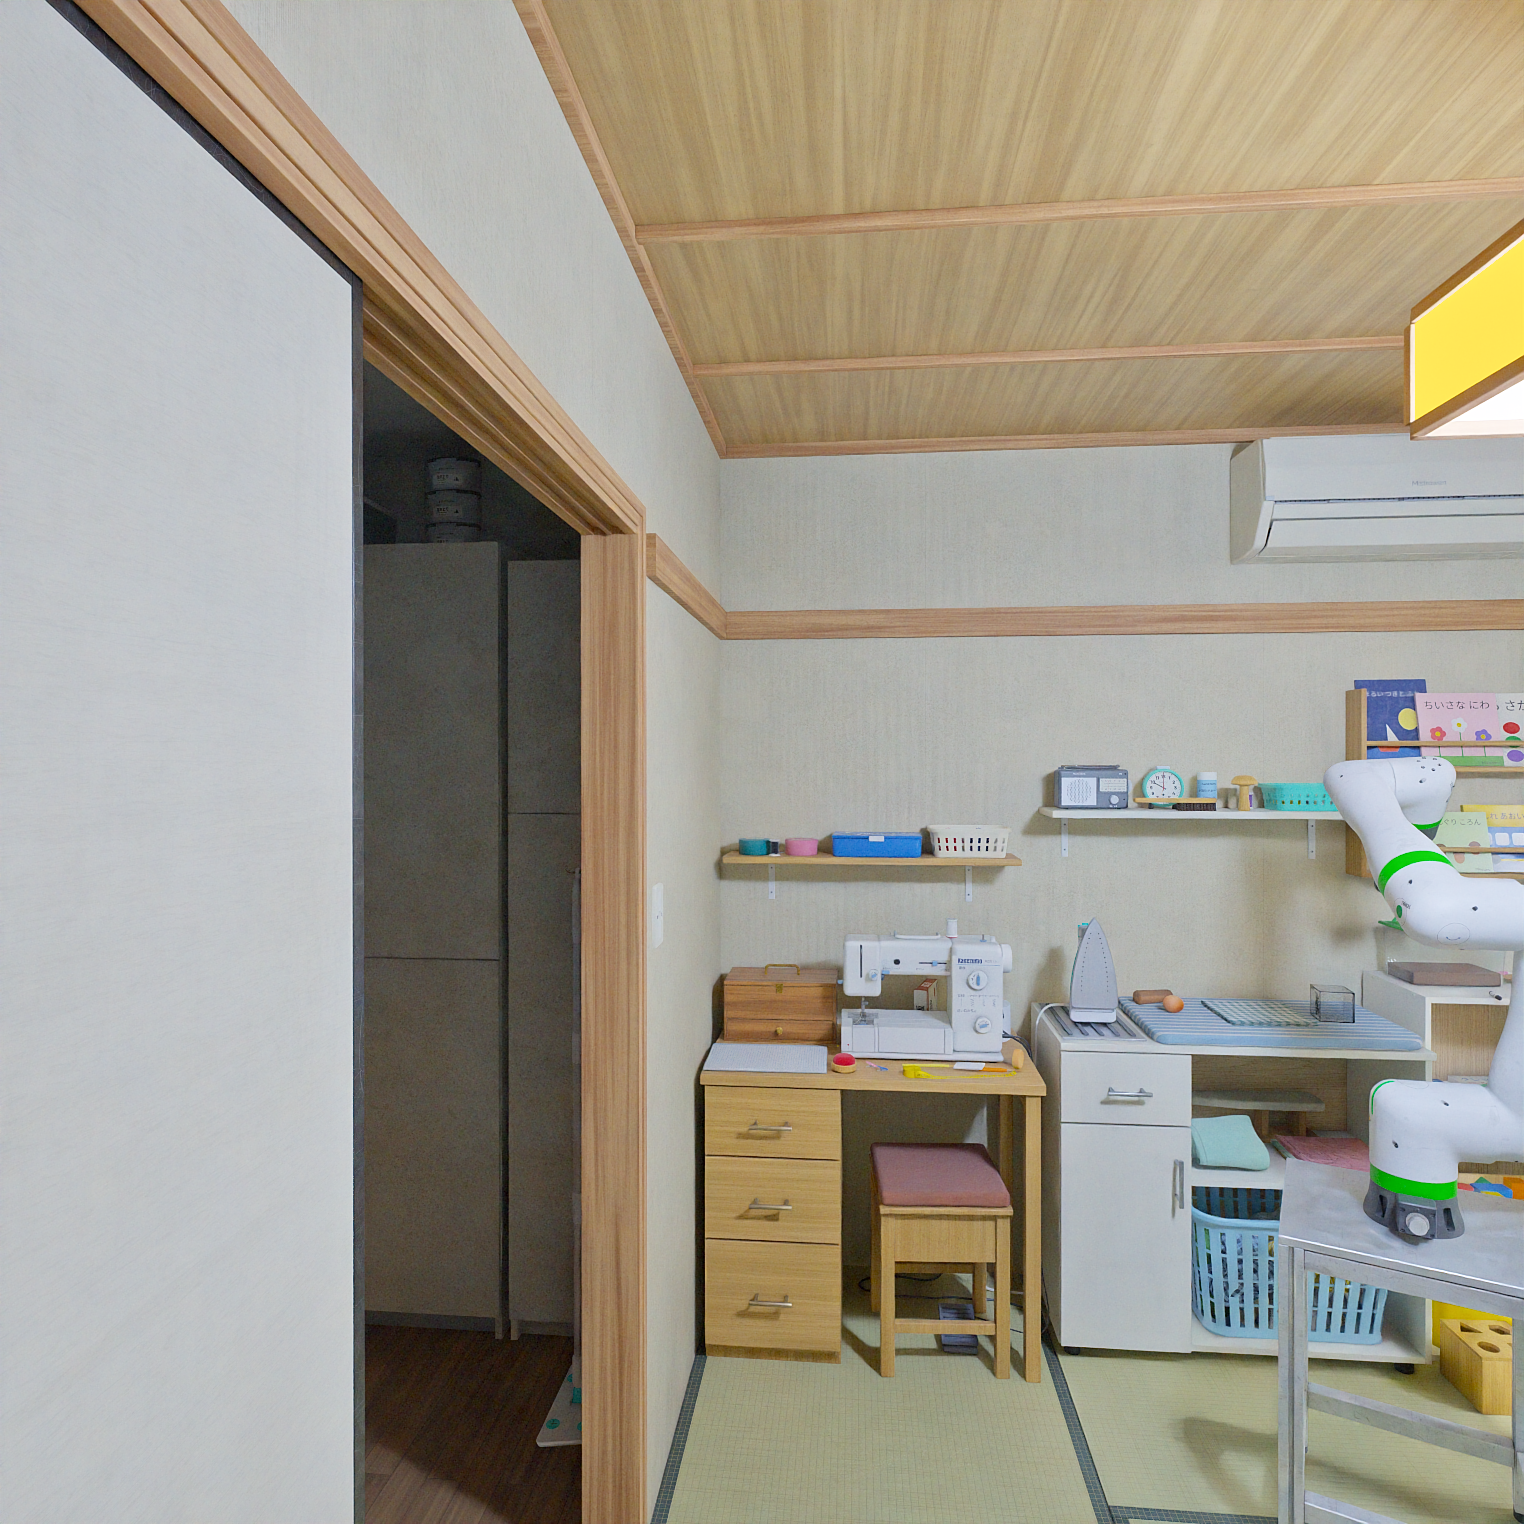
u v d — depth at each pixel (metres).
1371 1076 2.508
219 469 0.638
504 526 2.889
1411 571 2.640
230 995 0.649
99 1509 0.536
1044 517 2.735
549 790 2.404
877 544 2.781
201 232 0.620
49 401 0.503
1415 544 2.491
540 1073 2.408
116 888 0.549
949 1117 2.764
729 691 2.824
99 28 0.535
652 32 1.206
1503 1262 1.646
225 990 0.644
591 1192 1.757
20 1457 0.485
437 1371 2.311
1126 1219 2.319
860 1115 2.789
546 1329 2.457
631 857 1.748
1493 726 2.579
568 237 1.331
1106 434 2.699
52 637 0.505
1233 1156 2.353
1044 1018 2.552
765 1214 2.321
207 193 0.626
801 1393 2.230
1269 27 1.199
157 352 0.581
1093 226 1.649
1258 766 2.680
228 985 0.647
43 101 0.500
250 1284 0.670
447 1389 2.245
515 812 2.432
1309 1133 2.587
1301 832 2.669
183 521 0.604
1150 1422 2.132
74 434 0.519
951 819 2.762
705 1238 2.353
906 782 2.774
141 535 0.568
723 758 2.826
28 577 0.490
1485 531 2.455
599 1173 1.755
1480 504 2.424
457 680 2.427
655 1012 1.907
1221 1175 2.356
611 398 1.565
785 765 2.808
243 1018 0.662
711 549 2.655
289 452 0.717
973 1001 2.417
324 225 0.731
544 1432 1.860
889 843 2.623
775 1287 2.319
